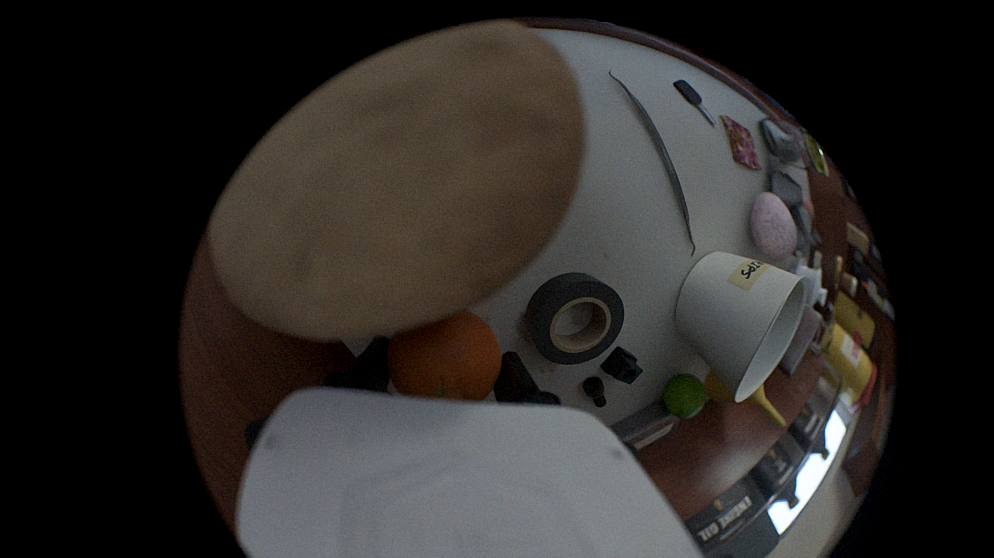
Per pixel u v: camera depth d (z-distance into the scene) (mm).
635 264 138
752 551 116
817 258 144
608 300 128
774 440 219
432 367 88
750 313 97
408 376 87
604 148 83
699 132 68
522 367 114
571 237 117
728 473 231
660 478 278
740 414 291
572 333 161
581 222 112
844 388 168
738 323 107
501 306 134
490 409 56
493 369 110
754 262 104
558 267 127
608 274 138
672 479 269
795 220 96
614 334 146
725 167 89
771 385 292
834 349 213
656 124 69
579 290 119
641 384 229
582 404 219
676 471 276
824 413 266
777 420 180
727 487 215
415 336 87
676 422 262
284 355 78
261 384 54
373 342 89
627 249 129
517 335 150
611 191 102
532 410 61
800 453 262
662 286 155
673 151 84
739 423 281
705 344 145
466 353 94
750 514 174
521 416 57
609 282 142
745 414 286
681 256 141
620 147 83
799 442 240
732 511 199
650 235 126
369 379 74
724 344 122
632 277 144
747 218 126
